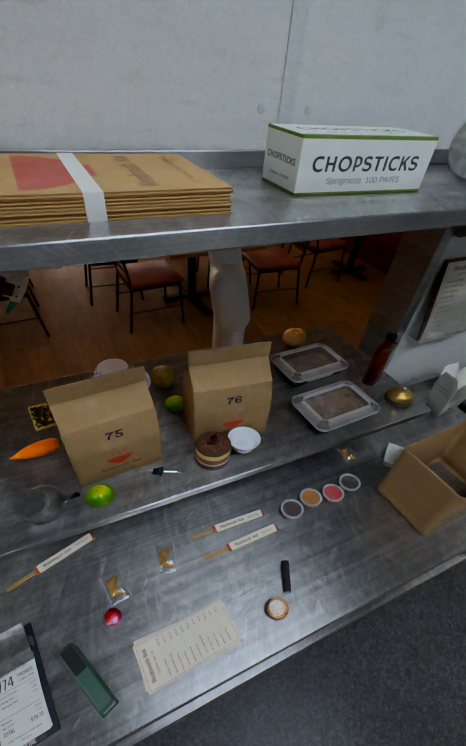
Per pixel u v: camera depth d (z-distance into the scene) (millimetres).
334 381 1319
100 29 499
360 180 588
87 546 1028
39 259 380
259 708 1424
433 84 739
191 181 465
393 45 661
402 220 546
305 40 602
